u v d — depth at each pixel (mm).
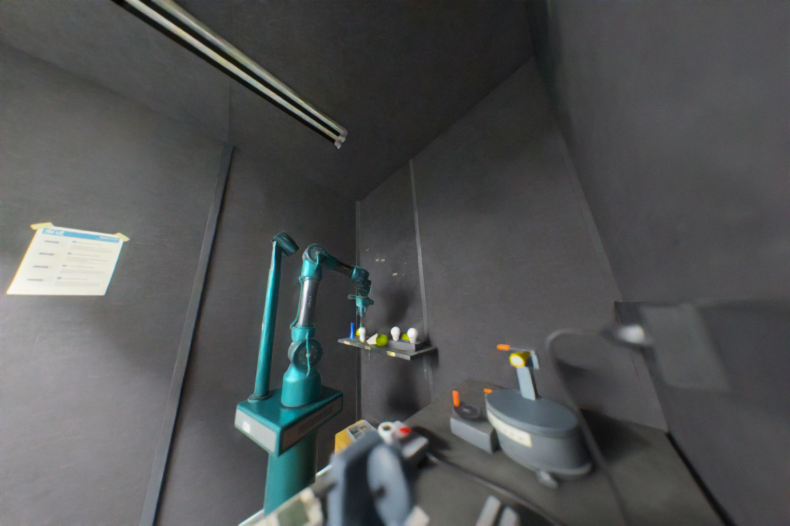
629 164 273
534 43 758
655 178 221
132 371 807
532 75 851
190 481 853
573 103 464
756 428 180
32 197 732
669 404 420
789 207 105
